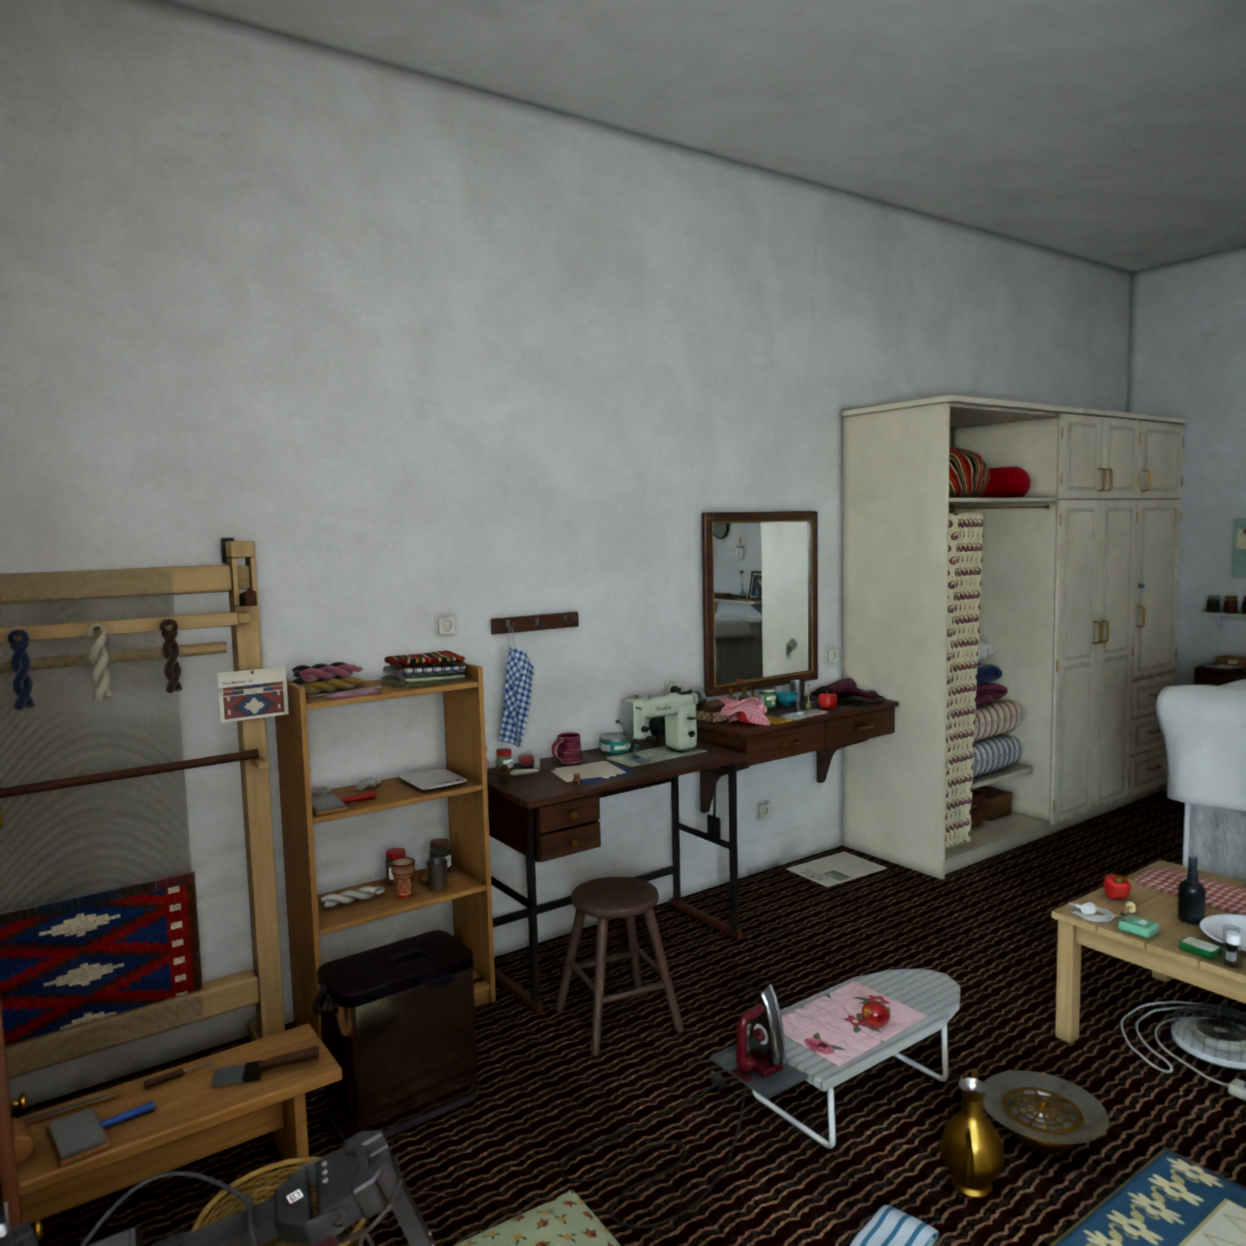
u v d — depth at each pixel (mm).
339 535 3170
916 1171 2382
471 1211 2279
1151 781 5402
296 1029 2572
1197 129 3851
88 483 2729
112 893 2671
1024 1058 2868
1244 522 5671
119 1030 2686
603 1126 2591
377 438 3225
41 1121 2191
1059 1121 2533
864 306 4622
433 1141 2544
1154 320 6010
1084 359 5832
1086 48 3162
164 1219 2277
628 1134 2554
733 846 3715
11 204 2577
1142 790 5345
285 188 2994
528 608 3620
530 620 3611
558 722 3735
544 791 3212
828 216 4433
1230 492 5728
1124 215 4933
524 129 3473
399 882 3134
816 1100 2684
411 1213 1088
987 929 3774
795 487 4425
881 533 4438
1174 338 5921
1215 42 3142
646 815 4030
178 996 2793
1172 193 4612
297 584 3099
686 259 3956
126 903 2694
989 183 4414
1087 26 3020
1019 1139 2450
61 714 2577
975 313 5150
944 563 4167
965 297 5089
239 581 2816
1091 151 4056
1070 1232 2165
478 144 3370
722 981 3397
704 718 3997
